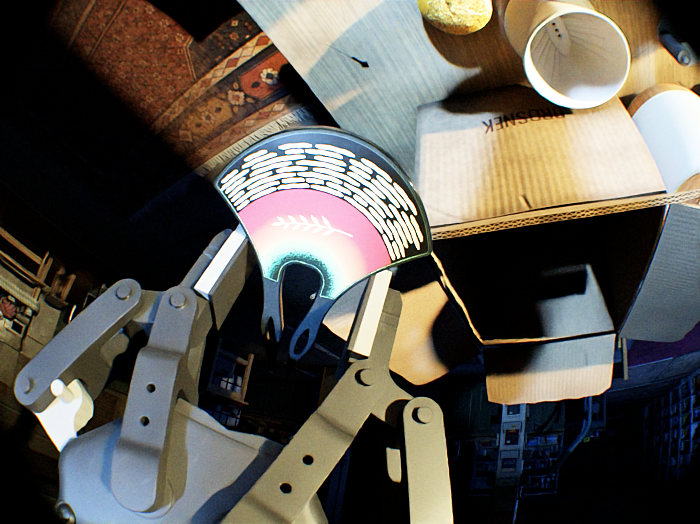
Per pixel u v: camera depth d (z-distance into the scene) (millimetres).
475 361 3846
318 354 4425
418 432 89
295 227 119
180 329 93
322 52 374
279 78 1204
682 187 250
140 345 104
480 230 181
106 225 2389
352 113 451
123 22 938
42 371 68
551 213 166
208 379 4311
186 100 1315
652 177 224
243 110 1353
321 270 125
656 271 286
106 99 1293
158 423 69
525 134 314
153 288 3432
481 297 613
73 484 53
